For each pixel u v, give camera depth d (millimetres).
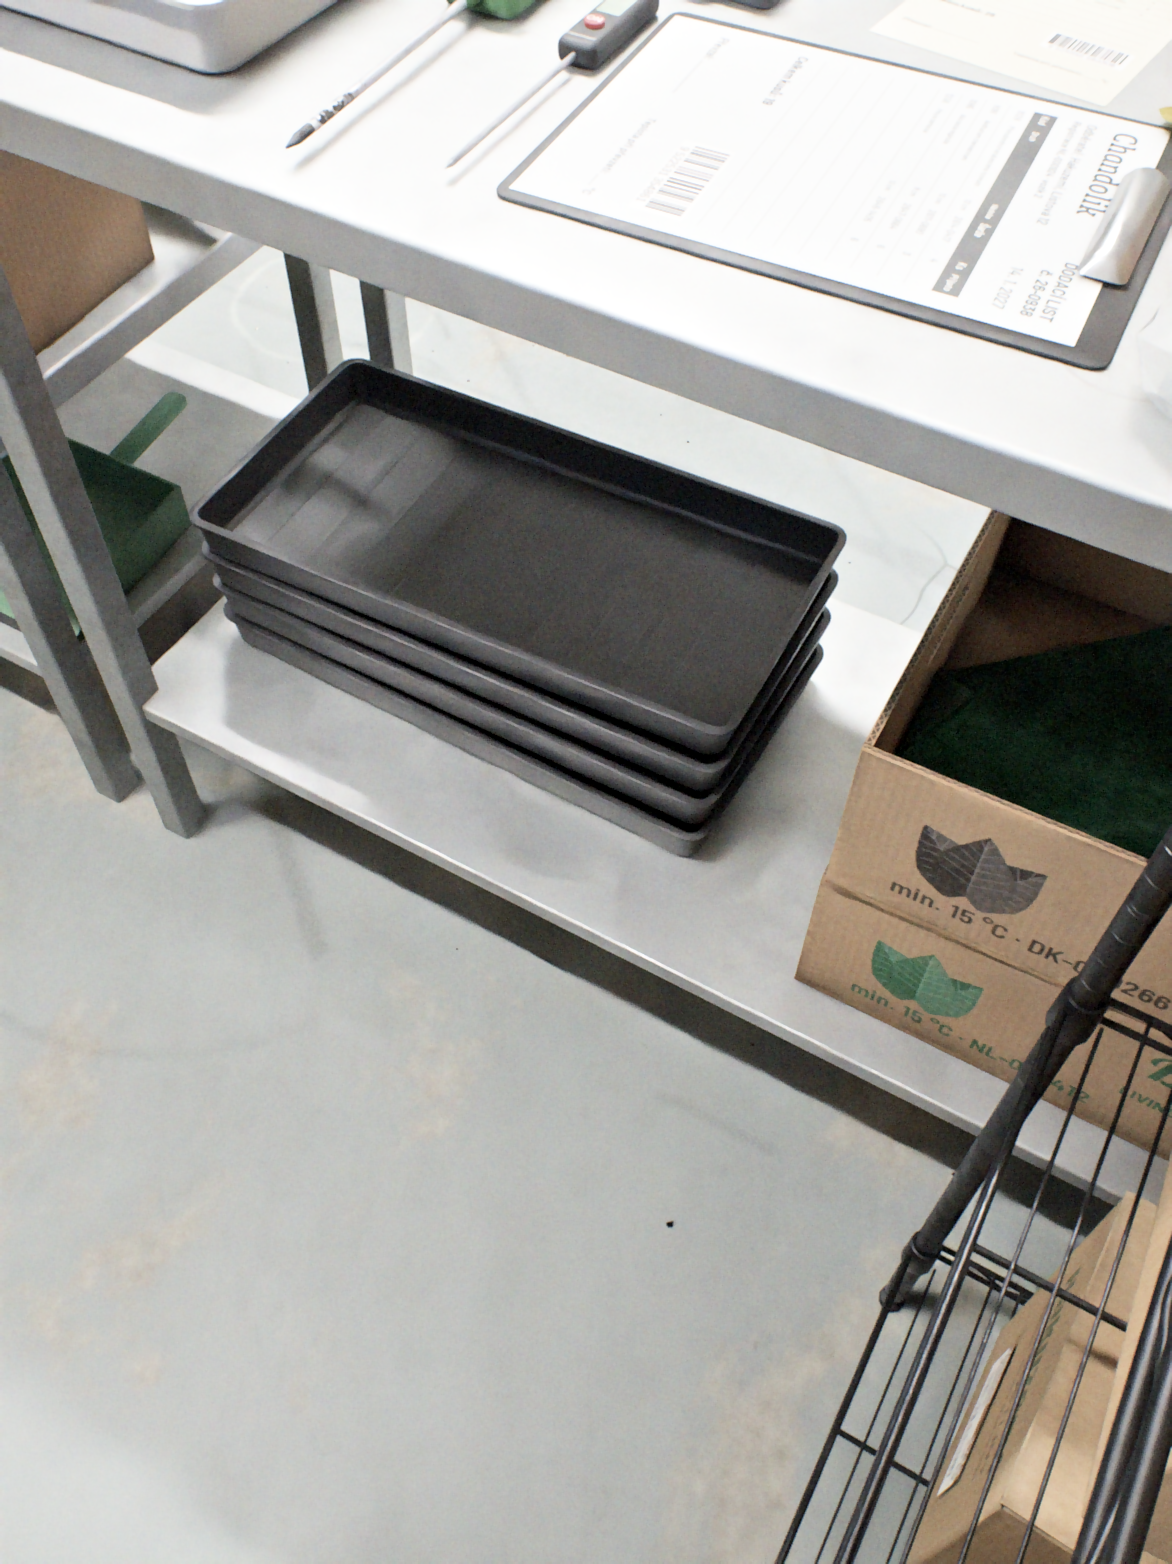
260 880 1449
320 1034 1343
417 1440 1125
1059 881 876
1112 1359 752
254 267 2121
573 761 1189
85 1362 1159
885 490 1830
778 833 1226
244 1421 1133
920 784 875
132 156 728
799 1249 1222
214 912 1425
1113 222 661
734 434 1896
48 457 1067
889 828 923
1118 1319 651
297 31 798
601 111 741
